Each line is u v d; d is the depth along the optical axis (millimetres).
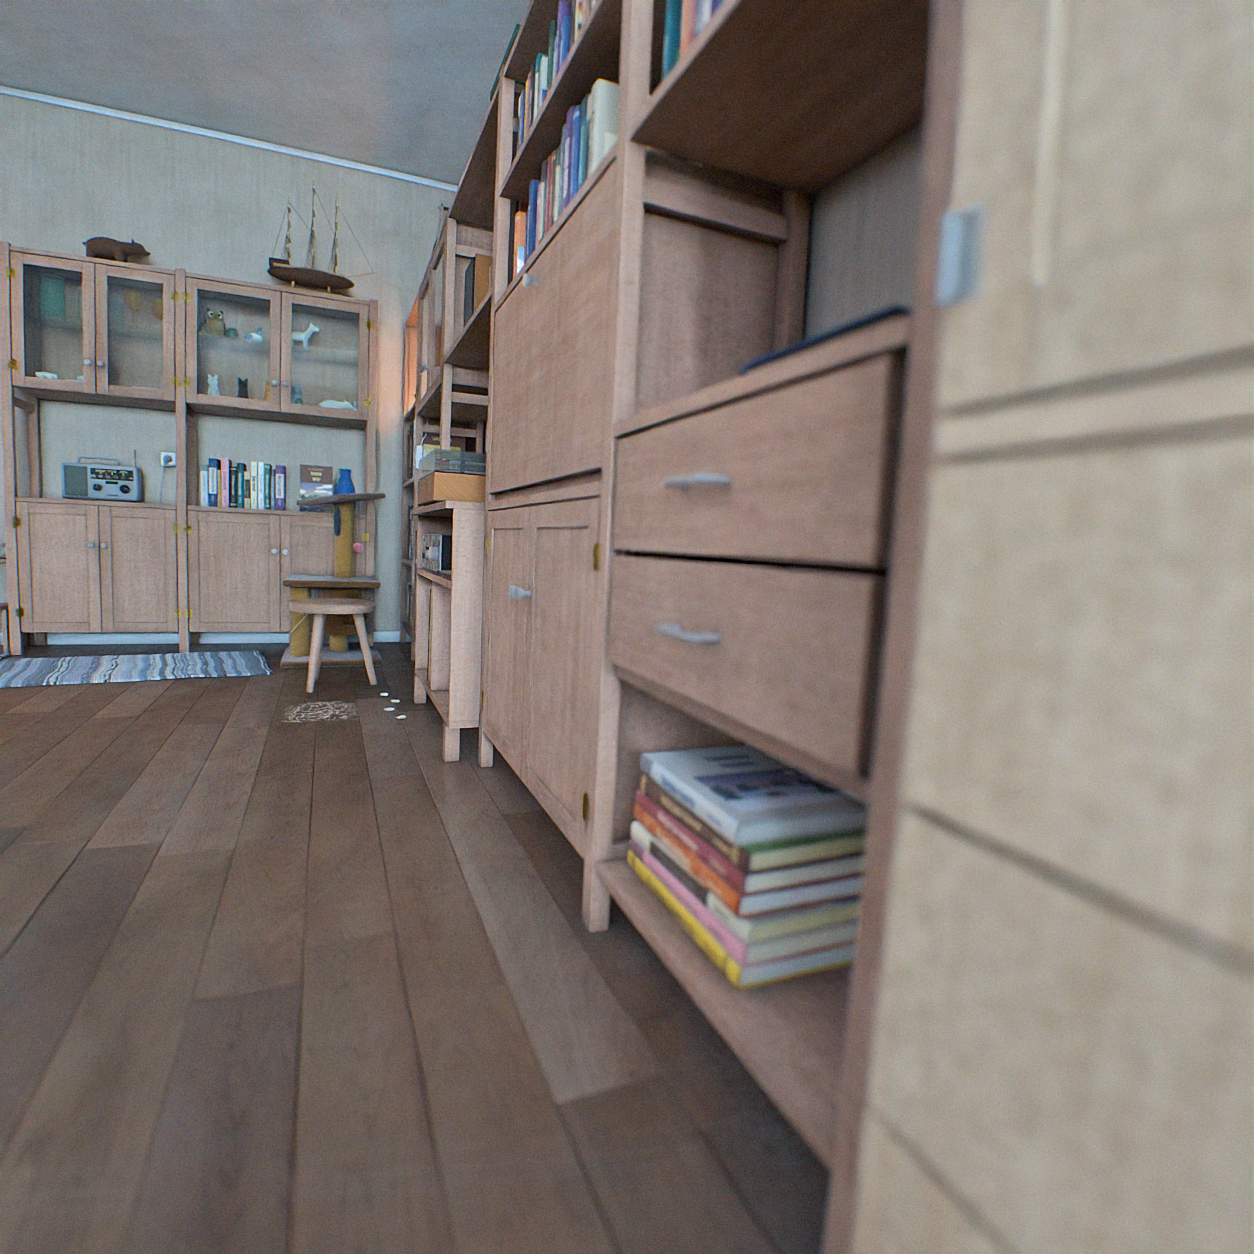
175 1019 835
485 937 1056
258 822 1424
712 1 819
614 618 992
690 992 783
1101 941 294
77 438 3261
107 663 2906
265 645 3603
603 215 1038
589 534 1087
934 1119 376
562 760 1226
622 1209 623
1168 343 271
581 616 1135
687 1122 726
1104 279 294
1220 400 255
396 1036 832
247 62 2808
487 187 2203
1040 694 322
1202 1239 255
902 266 922
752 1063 667
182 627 3248
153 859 1238
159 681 2651
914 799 392
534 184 1548
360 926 1066
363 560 3533
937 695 378
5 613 2998
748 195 1082
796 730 607
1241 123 250
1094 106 301
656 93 870
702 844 845
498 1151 679
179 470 3168
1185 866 265
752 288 1104
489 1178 648
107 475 3141
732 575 704
